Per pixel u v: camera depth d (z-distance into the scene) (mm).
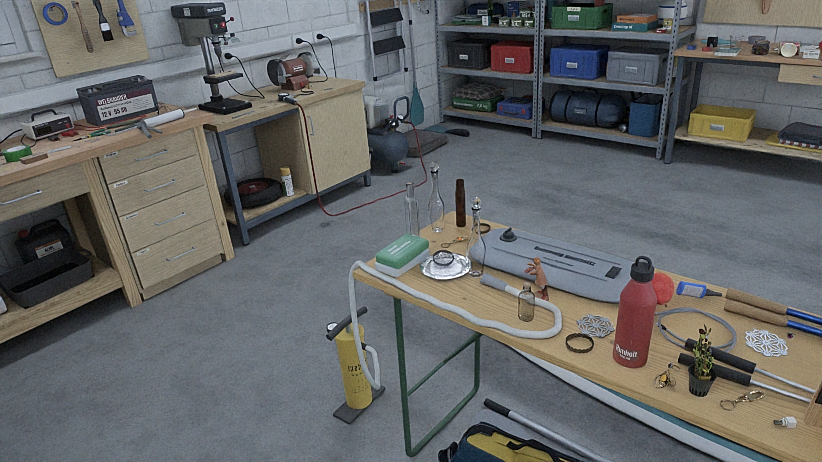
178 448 2052
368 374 1857
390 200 3966
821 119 3900
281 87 3835
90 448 2076
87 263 2764
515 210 3669
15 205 2383
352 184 4295
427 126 5496
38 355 2622
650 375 1161
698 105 4422
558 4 4855
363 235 3507
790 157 4128
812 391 1051
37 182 2428
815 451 955
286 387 2312
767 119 4132
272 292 2984
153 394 2326
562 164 4349
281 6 3897
